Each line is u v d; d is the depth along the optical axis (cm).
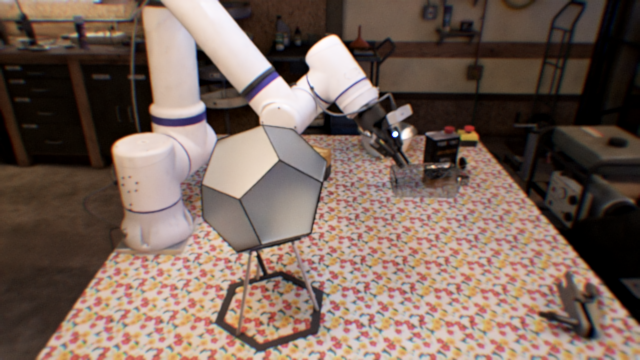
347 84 108.6
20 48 331.6
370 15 382.1
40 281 234.1
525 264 120.8
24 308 216.0
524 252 125.7
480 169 175.2
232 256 124.6
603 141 213.3
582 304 102.6
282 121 101.9
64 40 372.0
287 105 100.9
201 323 101.7
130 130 345.4
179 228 126.7
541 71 379.1
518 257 123.6
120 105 336.9
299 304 107.1
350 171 174.0
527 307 105.9
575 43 382.0
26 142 355.0
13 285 231.3
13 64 339.4
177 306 106.7
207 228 137.6
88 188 329.1
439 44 385.1
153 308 106.1
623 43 325.3
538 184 275.4
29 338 198.9
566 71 392.8
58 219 290.0
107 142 351.0
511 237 132.5
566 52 339.0
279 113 101.3
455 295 109.8
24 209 301.8
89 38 352.7
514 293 110.4
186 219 132.4
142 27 380.6
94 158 356.8
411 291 111.2
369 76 404.8
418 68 399.2
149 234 123.9
